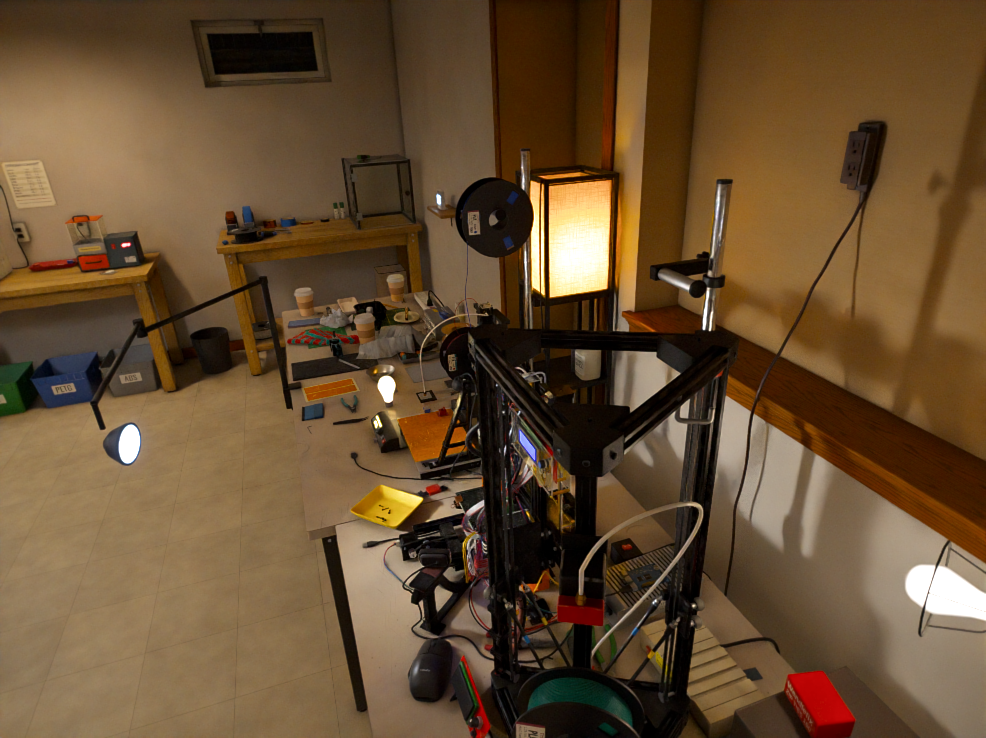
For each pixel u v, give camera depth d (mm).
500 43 2484
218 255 4385
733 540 1513
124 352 1521
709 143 1621
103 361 4028
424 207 4248
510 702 1043
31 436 3617
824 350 1384
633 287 1823
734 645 1199
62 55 3674
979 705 1020
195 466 3252
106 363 4061
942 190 1076
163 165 4062
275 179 4316
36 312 4149
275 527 2771
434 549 1240
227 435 3532
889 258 1194
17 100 3686
